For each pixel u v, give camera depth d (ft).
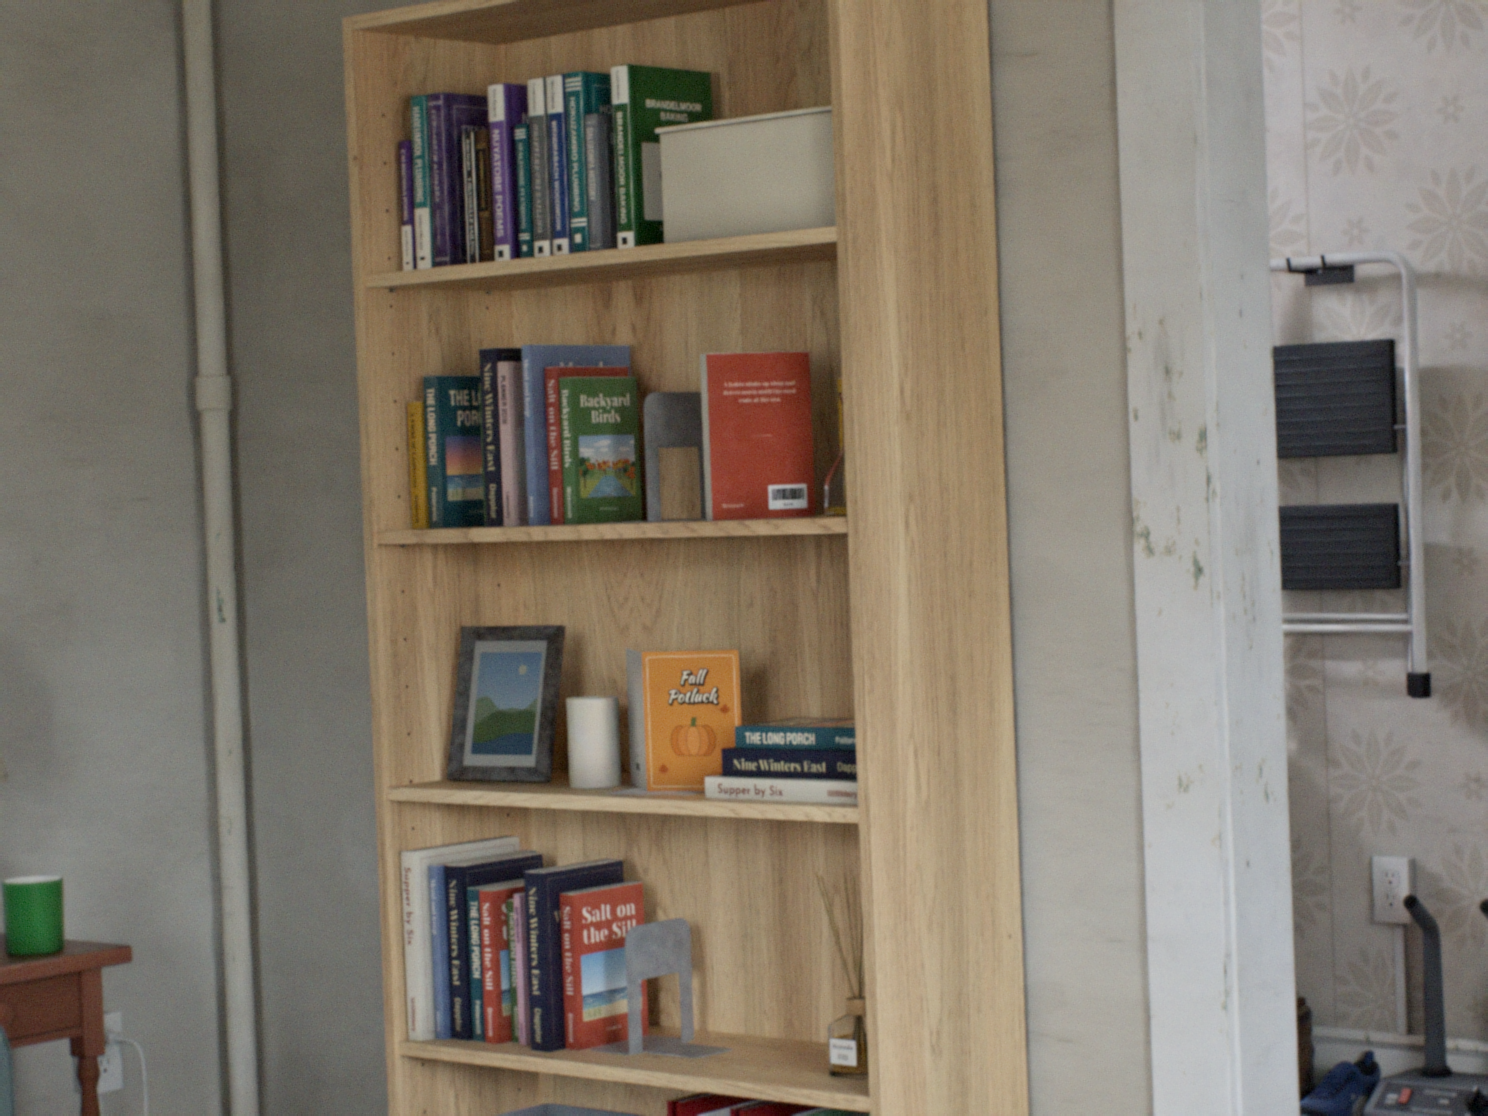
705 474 13.303
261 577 16.515
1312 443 19.155
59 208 15.930
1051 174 13.272
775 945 14.248
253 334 16.471
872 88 12.791
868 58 12.775
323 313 16.128
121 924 16.159
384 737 14.518
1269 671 13.070
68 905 15.919
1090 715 13.268
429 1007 14.554
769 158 13.073
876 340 12.791
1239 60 12.959
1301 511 19.217
